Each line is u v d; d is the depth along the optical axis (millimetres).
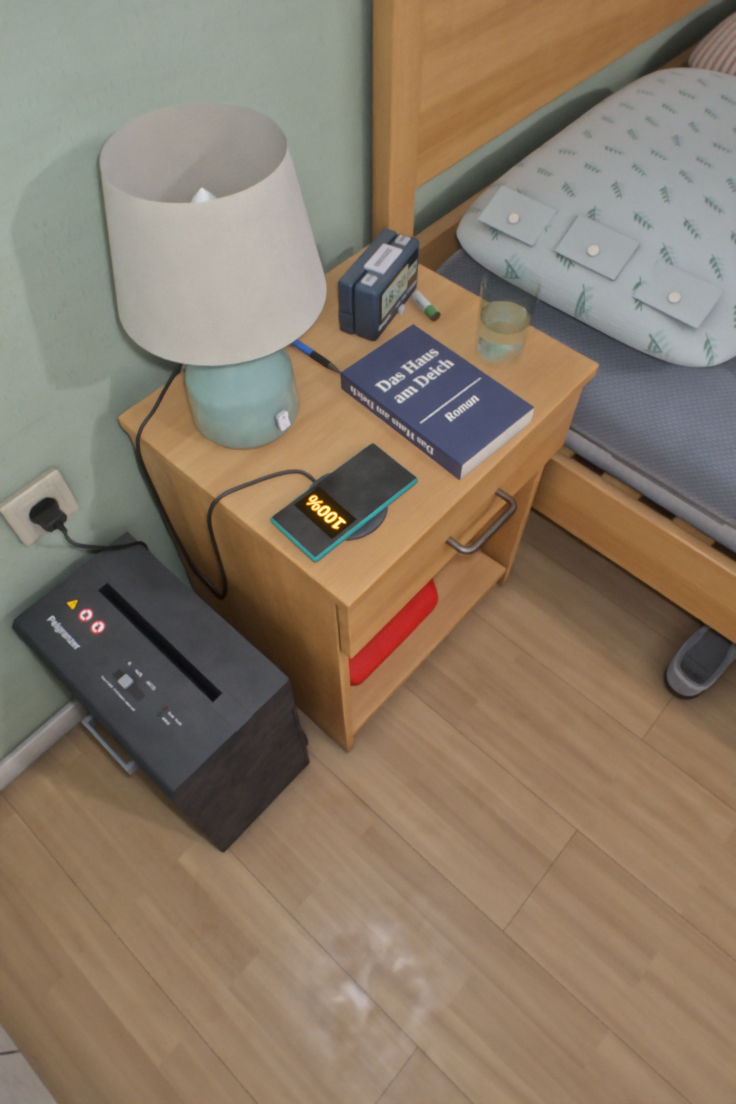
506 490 925
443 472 794
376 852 1110
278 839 1121
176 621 921
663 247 903
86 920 1059
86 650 899
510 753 1192
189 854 1108
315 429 828
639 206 928
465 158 1136
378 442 817
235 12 697
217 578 1031
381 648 1181
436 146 986
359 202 1006
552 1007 1000
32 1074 894
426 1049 974
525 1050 973
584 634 1306
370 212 1037
